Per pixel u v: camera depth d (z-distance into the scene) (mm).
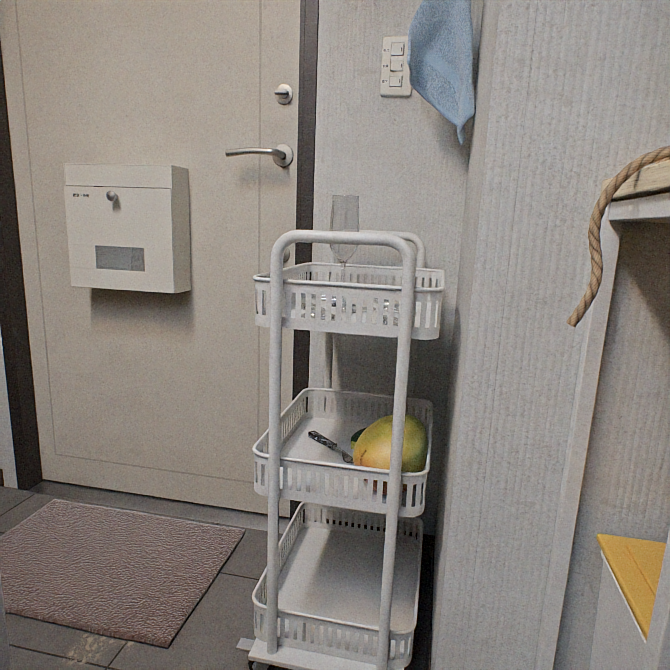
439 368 1216
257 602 921
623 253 586
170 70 1257
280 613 910
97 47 1283
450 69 990
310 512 1369
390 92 1105
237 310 1352
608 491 646
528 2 555
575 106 566
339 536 1249
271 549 859
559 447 647
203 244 1333
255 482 876
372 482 821
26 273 1462
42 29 1302
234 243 1315
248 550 1312
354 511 1250
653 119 553
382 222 1173
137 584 1160
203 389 1422
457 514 695
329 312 777
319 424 1178
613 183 467
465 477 681
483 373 648
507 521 682
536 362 632
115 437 1516
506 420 654
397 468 783
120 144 1323
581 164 577
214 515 1453
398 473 785
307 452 1031
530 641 711
